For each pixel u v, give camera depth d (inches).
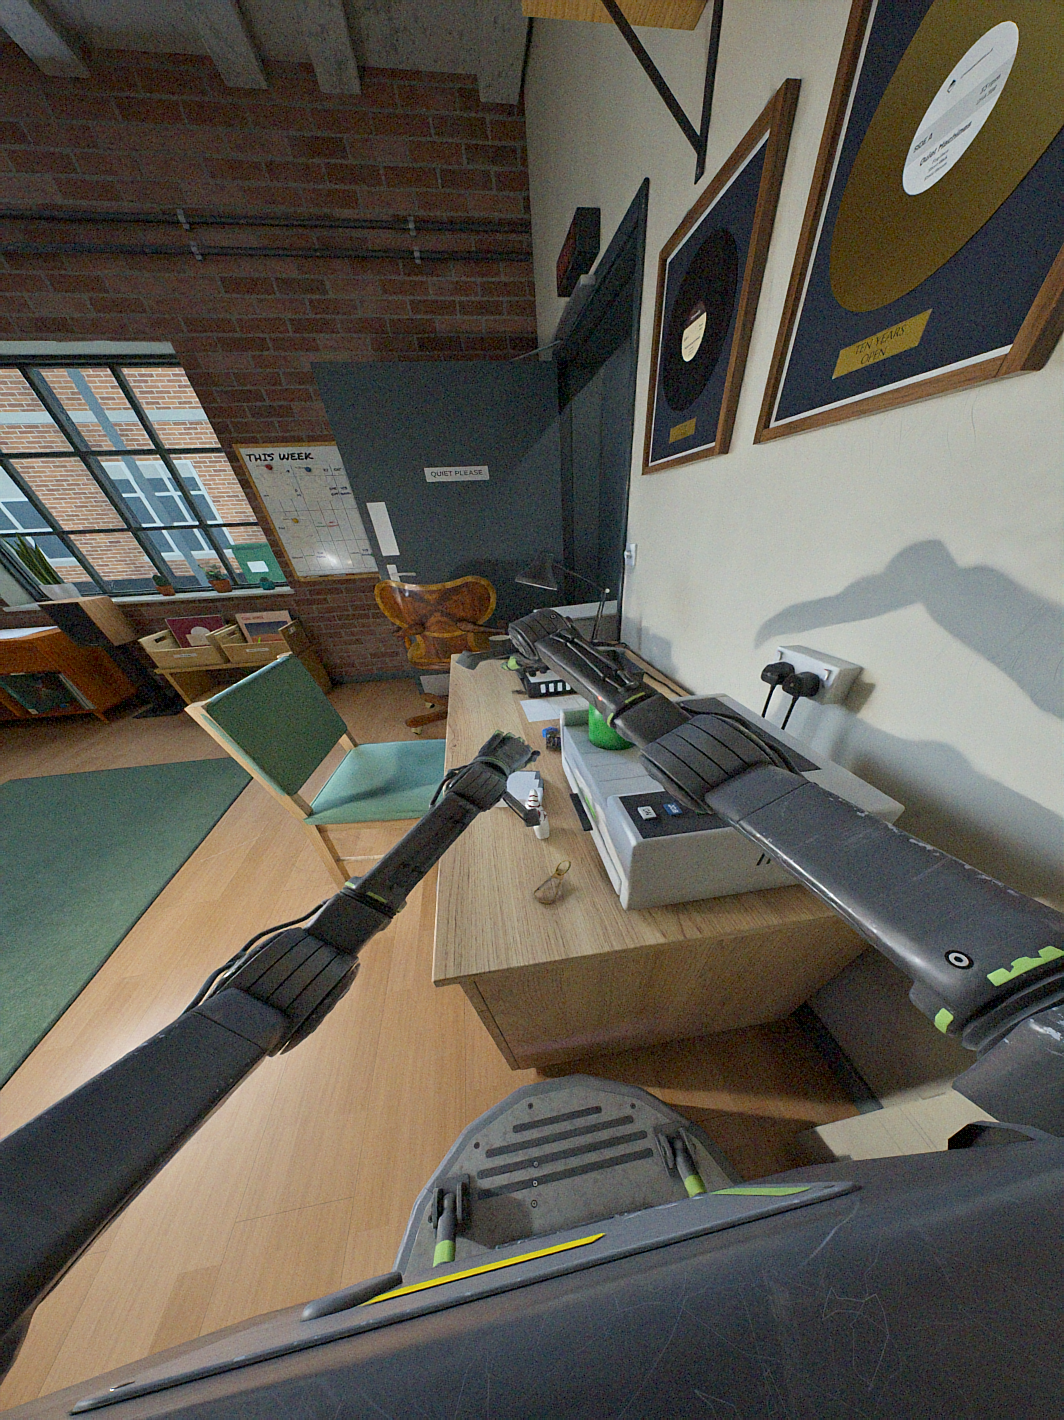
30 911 51.76
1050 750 16.85
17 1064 36.49
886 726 23.75
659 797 19.00
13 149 59.90
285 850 59.95
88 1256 26.58
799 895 20.89
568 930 19.69
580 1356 2.36
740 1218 3.55
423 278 74.05
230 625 105.99
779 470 27.97
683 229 31.60
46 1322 24.39
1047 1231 2.68
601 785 22.13
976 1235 2.69
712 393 32.50
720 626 38.17
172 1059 8.82
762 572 31.41
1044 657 16.50
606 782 22.36
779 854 9.21
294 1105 33.13
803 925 20.12
